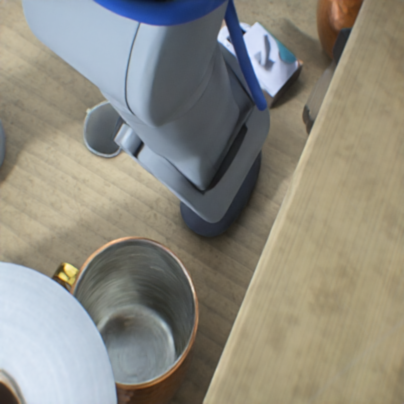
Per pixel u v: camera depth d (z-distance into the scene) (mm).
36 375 273
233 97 398
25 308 284
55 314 284
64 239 553
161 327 528
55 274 461
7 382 276
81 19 253
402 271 119
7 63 622
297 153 619
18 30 640
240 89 399
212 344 529
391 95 136
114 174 585
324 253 118
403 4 147
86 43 256
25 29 642
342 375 109
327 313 113
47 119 601
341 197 124
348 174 126
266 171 606
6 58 625
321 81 560
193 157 382
